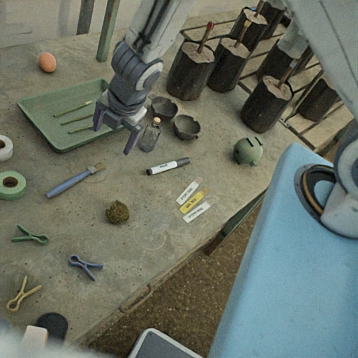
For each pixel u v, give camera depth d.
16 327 0.606
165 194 0.894
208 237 1.552
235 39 1.226
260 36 1.418
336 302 0.410
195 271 1.707
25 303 0.633
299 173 0.529
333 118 1.435
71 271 0.695
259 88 1.112
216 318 1.601
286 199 0.487
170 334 1.486
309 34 0.400
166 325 1.503
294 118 1.330
